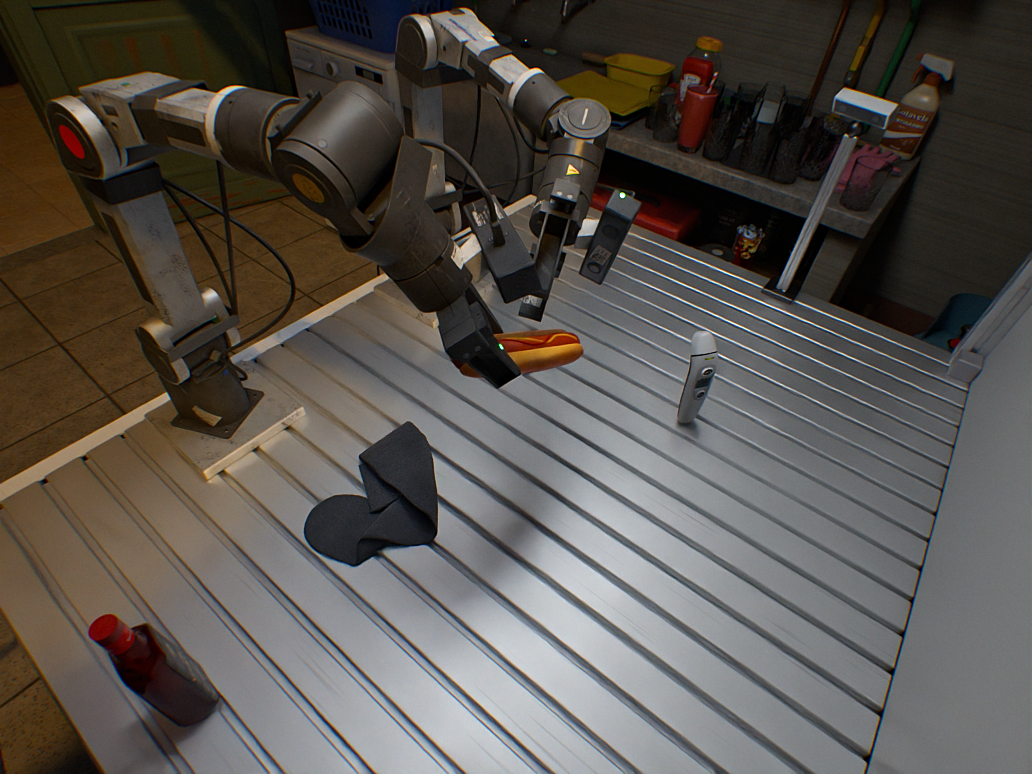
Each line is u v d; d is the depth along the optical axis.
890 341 1.002
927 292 1.726
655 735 0.532
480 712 0.549
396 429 0.767
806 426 0.836
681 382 0.895
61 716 1.202
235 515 0.676
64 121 0.425
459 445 0.773
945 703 0.458
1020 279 0.837
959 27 1.361
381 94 1.980
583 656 0.581
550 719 0.537
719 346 0.960
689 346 0.956
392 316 0.968
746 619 0.621
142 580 0.611
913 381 0.924
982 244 1.569
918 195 1.606
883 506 0.739
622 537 0.687
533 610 0.613
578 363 0.908
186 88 0.416
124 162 0.457
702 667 0.580
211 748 0.503
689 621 0.614
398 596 0.616
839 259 1.354
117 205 0.517
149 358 0.659
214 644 0.568
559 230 0.541
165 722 0.516
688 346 0.956
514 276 0.393
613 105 1.549
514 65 0.643
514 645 0.586
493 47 0.650
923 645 0.556
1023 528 0.498
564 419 0.819
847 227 1.268
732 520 0.711
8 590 0.593
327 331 0.930
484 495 0.717
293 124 0.342
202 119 0.380
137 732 0.508
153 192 0.537
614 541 0.680
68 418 1.797
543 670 0.569
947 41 1.389
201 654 0.560
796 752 0.528
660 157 1.466
